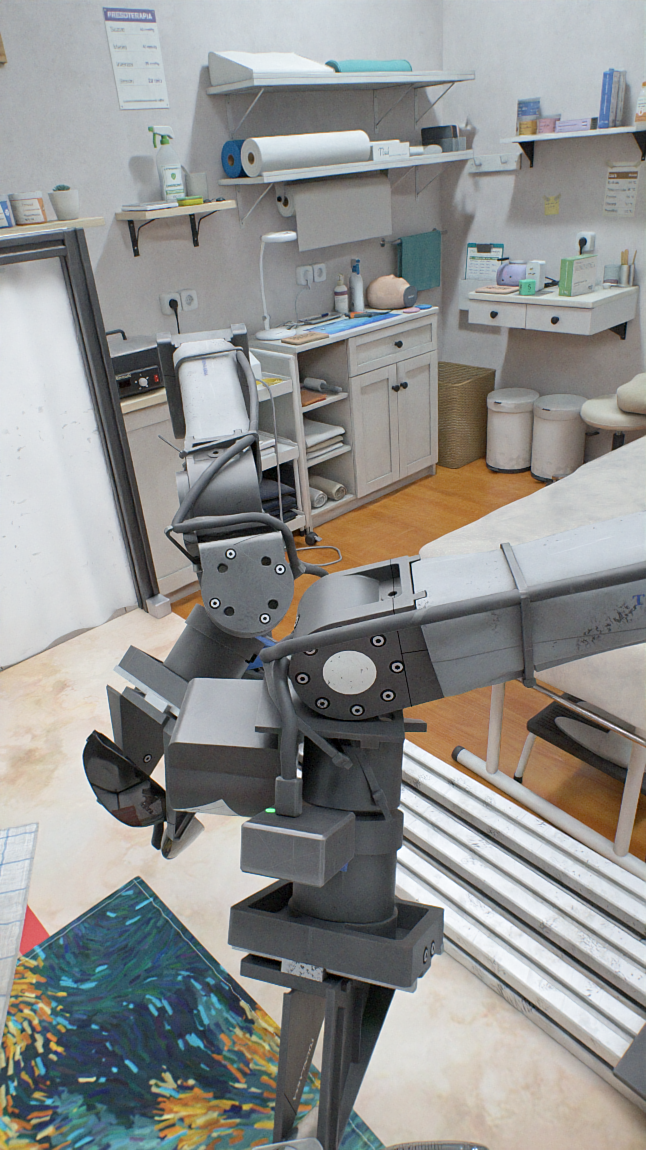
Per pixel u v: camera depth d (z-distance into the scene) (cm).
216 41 292.9
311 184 327.4
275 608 50.6
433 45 365.1
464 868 72.7
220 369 68.9
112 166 280.7
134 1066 62.9
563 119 340.4
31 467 110.3
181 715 41.2
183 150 297.1
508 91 353.8
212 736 39.7
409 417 376.5
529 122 341.0
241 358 68.4
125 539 121.6
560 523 179.1
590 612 34.4
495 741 201.4
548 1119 57.3
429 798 83.7
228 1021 65.5
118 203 286.3
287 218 338.9
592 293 336.3
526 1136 56.5
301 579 317.6
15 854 83.5
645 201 328.3
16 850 84.0
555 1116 57.4
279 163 295.8
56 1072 63.0
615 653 139.9
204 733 39.8
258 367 313.8
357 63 308.9
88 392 112.0
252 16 299.7
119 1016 66.7
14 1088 62.2
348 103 342.3
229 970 69.7
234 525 54.2
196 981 68.9
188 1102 60.2
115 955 71.9
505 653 35.6
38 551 115.6
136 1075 62.3
